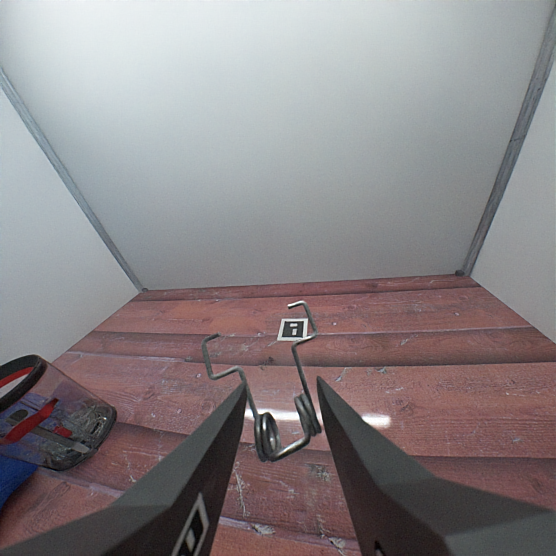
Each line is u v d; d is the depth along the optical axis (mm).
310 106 415
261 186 529
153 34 364
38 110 463
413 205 510
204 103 430
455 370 346
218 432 61
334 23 334
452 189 475
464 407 292
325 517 215
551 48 298
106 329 614
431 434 270
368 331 465
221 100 424
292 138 455
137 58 389
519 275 423
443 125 403
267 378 395
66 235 563
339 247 609
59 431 258
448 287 559
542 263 371
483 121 388
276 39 355
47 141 505
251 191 540
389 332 452
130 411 362
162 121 458
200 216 599
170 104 436
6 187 436
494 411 278
